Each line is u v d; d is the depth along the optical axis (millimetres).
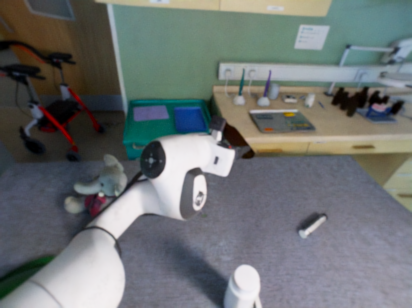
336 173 1102
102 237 363
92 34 2560
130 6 1318
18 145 2468
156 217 842
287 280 693
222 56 1561
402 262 781
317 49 1616
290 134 1302
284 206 921
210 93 1713
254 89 1730
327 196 979
